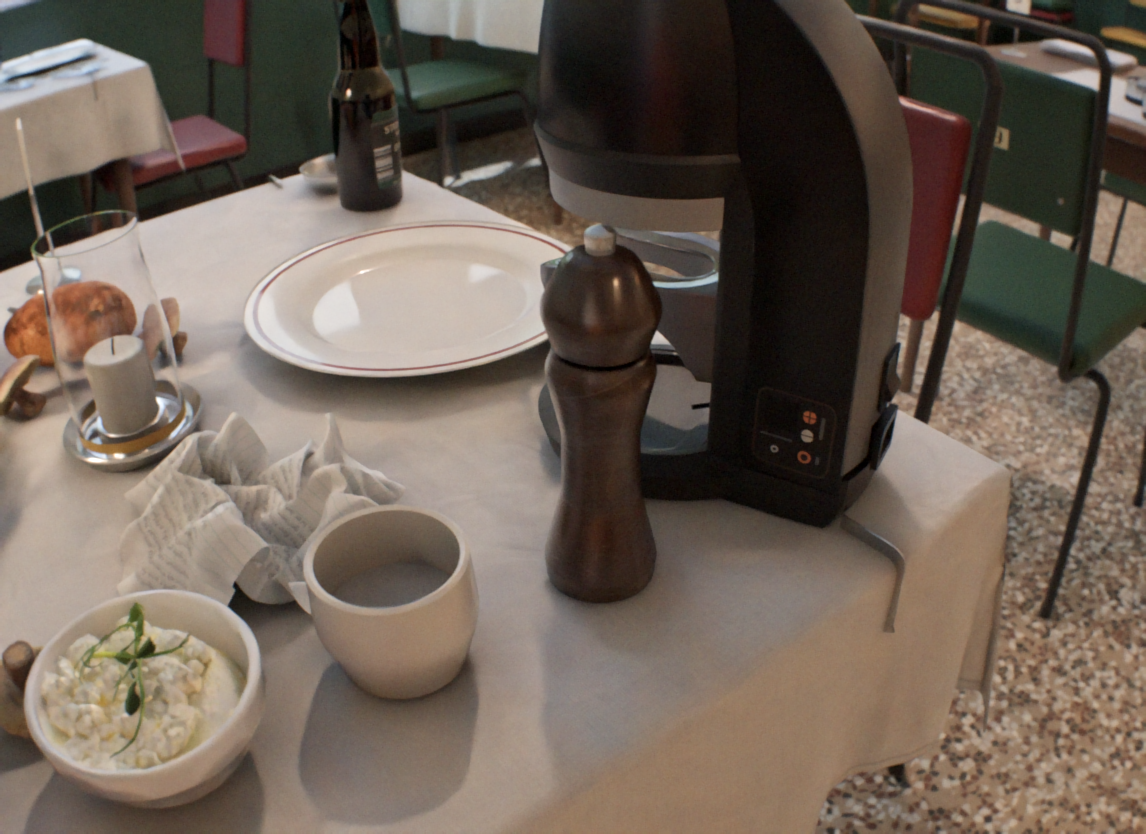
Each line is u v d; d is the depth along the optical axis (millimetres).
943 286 1437
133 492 506
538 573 481
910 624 518
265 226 902
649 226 450
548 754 384
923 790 1172
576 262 384
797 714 459
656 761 396
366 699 409
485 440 583
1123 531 1608
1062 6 4820
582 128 433
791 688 448
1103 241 2861
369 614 370
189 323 728
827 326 445
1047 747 1208
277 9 2928
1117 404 1990
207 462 515
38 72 1910
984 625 618
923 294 929
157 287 791
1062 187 1144
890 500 525
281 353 635
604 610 458
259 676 357
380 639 376
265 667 424
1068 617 1431
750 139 419
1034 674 1333
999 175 1223
